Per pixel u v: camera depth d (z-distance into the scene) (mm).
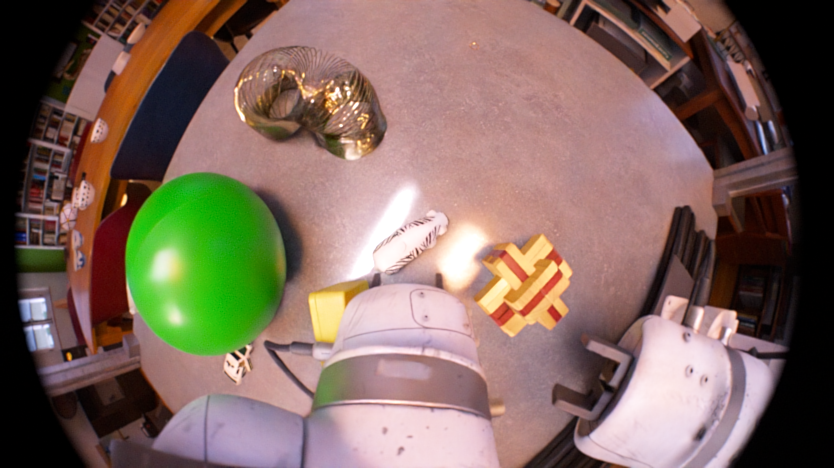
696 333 54
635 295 218
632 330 83
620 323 219
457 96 242
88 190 302
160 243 103
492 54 240
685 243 187
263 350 252
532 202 233
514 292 173
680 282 177
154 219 105
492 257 196
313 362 246
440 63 245
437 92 244
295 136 255
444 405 69
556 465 189
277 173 256
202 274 118
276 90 240
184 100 406
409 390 72
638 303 217
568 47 232
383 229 244
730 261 675
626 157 223
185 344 119
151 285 98
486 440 65
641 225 220
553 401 84
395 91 248
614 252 223
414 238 199
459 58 243
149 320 103
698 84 538
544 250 183
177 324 109
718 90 243
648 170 219
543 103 234
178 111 409
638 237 220
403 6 252
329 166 250
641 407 51
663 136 216
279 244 189
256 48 270
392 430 60
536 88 235
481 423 70
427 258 240
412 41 248
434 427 62
